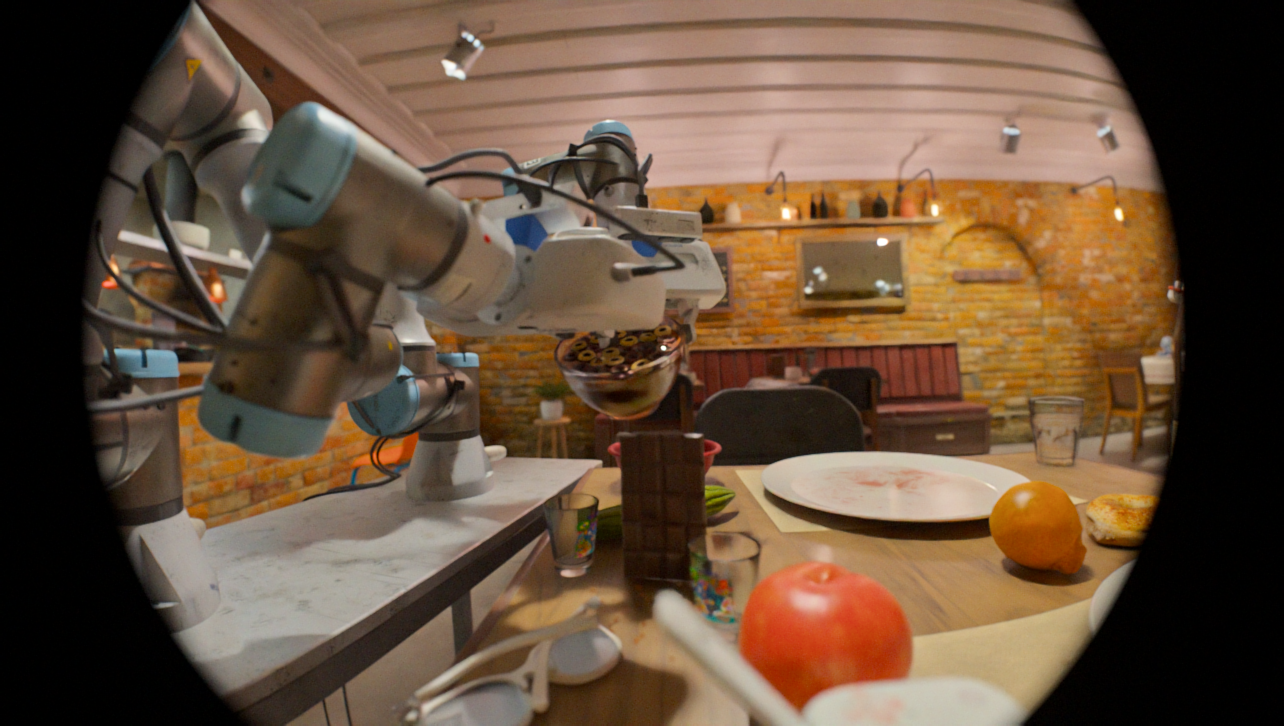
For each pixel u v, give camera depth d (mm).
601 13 2340
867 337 4278
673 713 227
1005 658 236
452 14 2242
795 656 191
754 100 3249
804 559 411
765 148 4030
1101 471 575
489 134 3594
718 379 4175
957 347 4060
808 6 2282
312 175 194
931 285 4261
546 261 316
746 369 4174
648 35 2498
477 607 1730
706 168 4348
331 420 230
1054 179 4185
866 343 4108
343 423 2858
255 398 196
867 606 198
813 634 192
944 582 343
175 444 317
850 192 4343
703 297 515
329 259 197
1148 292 4076
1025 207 4226
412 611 390
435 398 596
